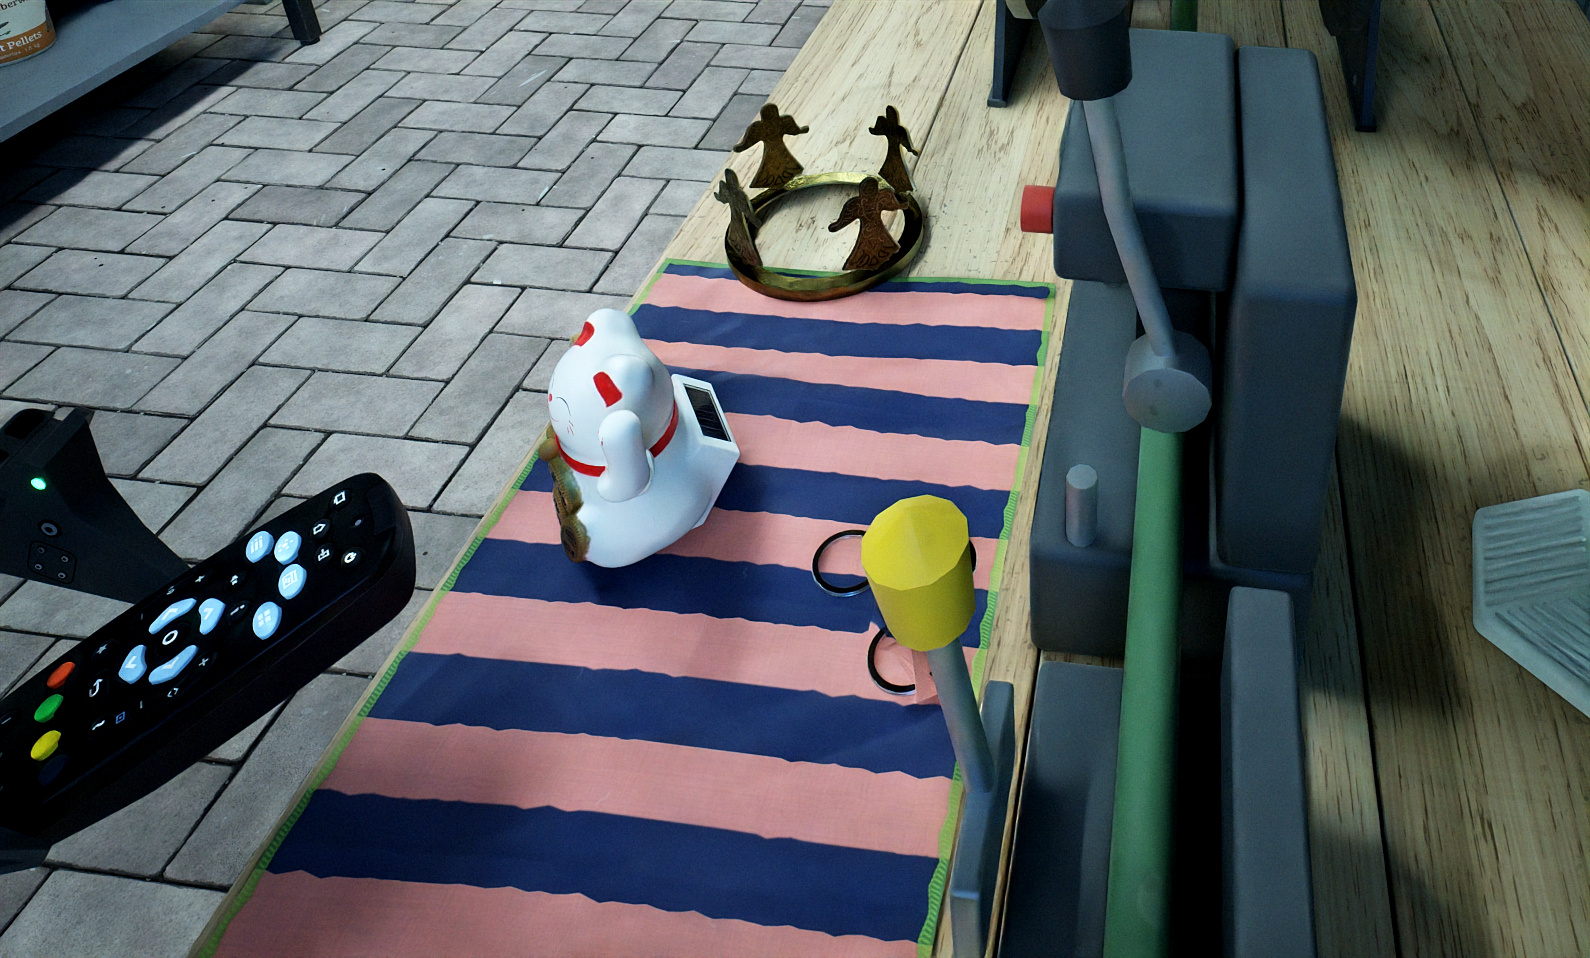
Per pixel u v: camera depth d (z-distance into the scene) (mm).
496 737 428
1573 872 391
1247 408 386
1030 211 416
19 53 2079
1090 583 436
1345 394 587
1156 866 318
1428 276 671
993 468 542
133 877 1086
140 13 2265
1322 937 373
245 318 1769
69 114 2296
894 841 397
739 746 425
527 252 1917
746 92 2392
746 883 384
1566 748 428
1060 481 461
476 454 1535
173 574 403
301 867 389
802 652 458
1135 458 472
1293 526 409
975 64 896
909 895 381
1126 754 347
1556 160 780
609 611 474
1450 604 481
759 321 631
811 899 380
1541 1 1004
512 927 373
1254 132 446
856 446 553
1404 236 704
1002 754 335
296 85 2406
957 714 308
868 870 388
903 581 273
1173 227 399
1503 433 564
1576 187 752
